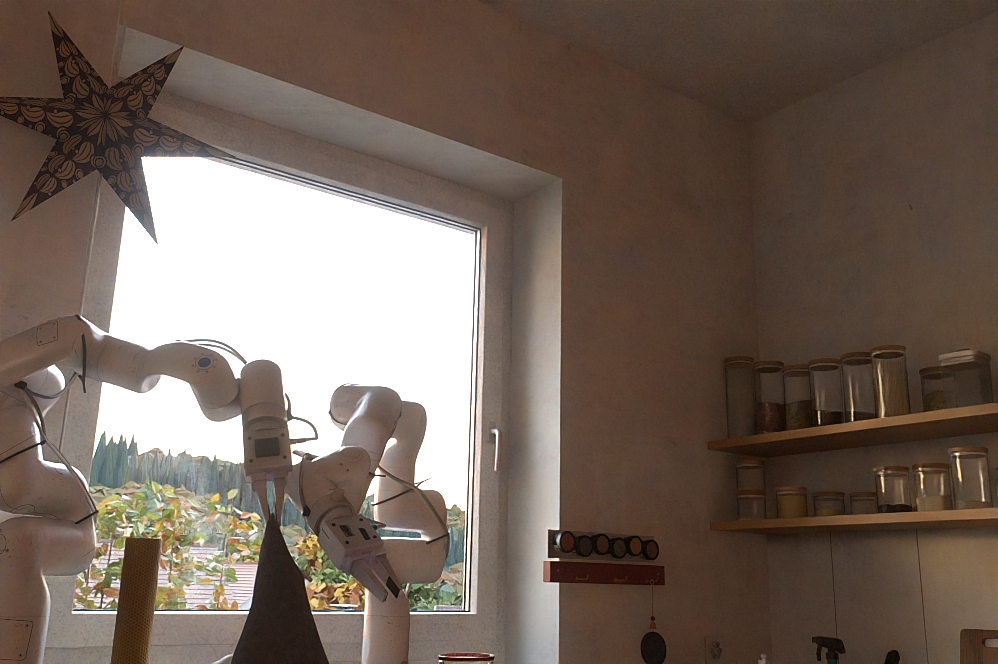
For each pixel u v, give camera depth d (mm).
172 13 2323
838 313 3217
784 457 3293
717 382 3288
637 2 2940
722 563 3127
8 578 1516
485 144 2855
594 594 2773
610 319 3032
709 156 3507
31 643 1514
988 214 2852
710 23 3040
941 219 2972
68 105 2013
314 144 2786
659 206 3282
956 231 2925
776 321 3421
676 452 3097
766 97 3488
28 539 1531
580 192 3061
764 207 3557
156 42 2308
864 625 2939
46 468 1631
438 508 2024
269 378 1616
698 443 3169
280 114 2651
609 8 2974
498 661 2825
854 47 3156
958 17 2979
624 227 3154
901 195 3100
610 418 2948
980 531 2703
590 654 2721
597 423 2911
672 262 3267
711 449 3187
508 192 3142
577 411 2871
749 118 3646
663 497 3021
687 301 3275
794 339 3344
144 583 1601
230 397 1613
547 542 2704
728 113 3612
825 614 3054
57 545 1574
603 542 2787
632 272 3136
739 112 3602
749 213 3588
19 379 1596
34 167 2058
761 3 2931
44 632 1544
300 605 1363
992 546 2669
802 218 3406
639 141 3285
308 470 1603
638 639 2842
